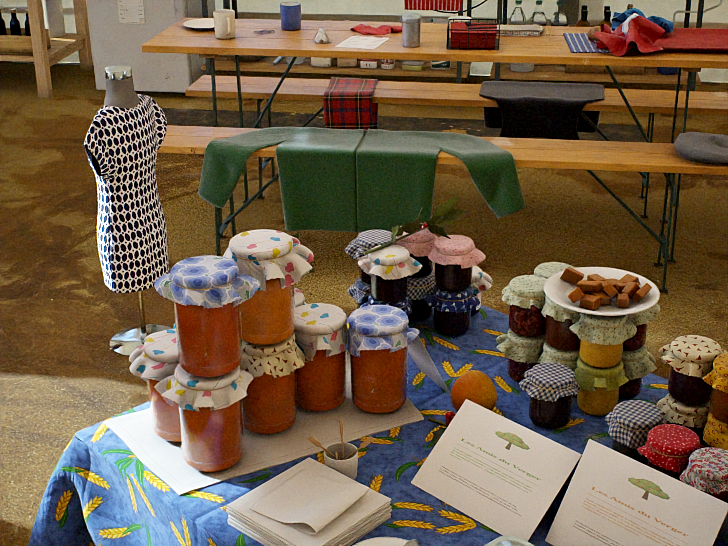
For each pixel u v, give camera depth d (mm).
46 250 4478
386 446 1776
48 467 3103
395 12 6804
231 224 4707
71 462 1818
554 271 1942
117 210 3476
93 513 1806
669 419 1725
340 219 4125
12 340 3785
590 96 4630
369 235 2097
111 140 3374
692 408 1701
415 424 1833
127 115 3404
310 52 4160
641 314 1823
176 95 6524
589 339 1786
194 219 4763
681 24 6565
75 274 4266
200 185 4155
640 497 1493
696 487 1555
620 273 1903
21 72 7043
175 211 4850
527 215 4763
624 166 3897
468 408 1708
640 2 6555
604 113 6103
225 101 6399
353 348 1808
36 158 5516
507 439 1648
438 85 4845
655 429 1648
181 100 6427
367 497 1604
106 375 3563
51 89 6535
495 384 1947
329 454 1707
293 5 4477
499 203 3983
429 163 3988
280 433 1811
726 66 3942
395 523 1597
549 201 4909
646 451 1621
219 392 1649
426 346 2075
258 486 1629
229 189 4113
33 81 6842
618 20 4304
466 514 1611
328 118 4740
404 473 1708
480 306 2185
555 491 1567
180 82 6395
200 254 4425
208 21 4589
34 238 4592
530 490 1586
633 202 4887
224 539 1569
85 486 1809
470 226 4658
